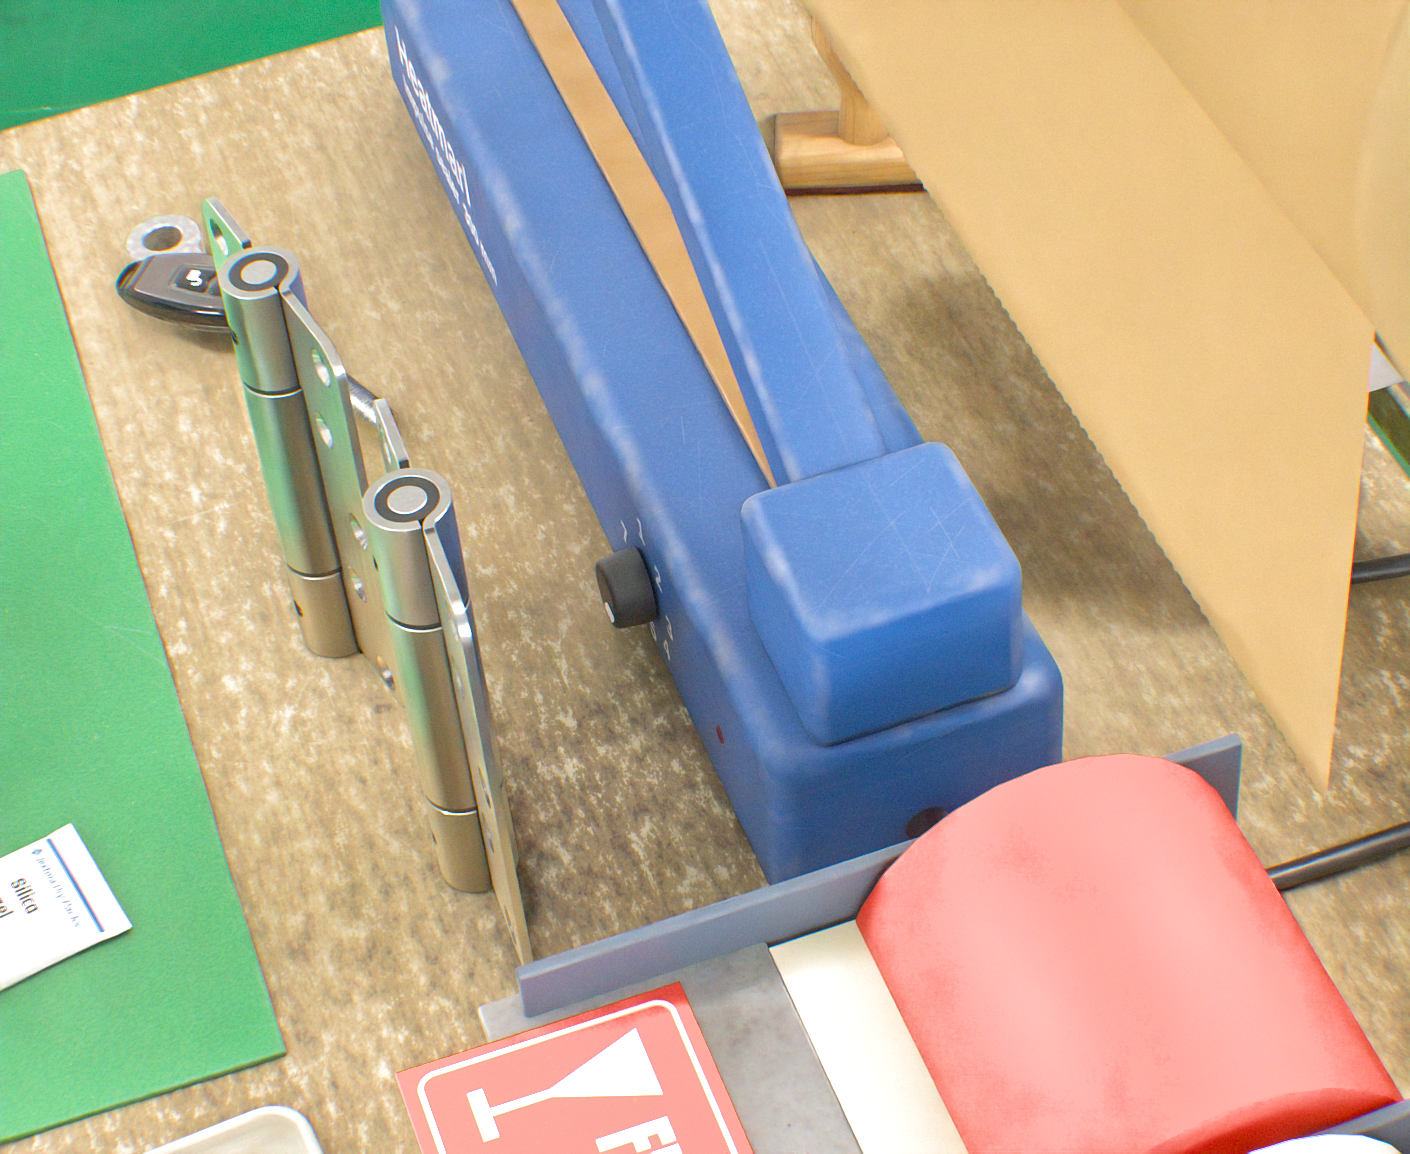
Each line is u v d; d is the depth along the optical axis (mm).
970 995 683
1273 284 390
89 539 955
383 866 856
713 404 876
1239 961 670
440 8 1027
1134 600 907
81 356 1021
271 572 942
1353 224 350
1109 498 938
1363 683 878
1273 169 372
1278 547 415
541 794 870
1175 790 713
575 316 908
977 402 973
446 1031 814
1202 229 409
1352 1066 657
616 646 909
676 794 867
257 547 950
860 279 1020
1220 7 368
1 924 836
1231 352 412
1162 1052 651
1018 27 457
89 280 1050
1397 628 892
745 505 784
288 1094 802
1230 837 712
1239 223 395
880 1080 690
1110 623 901
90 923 838
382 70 1124
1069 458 952
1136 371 451
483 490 961
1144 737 869
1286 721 432
